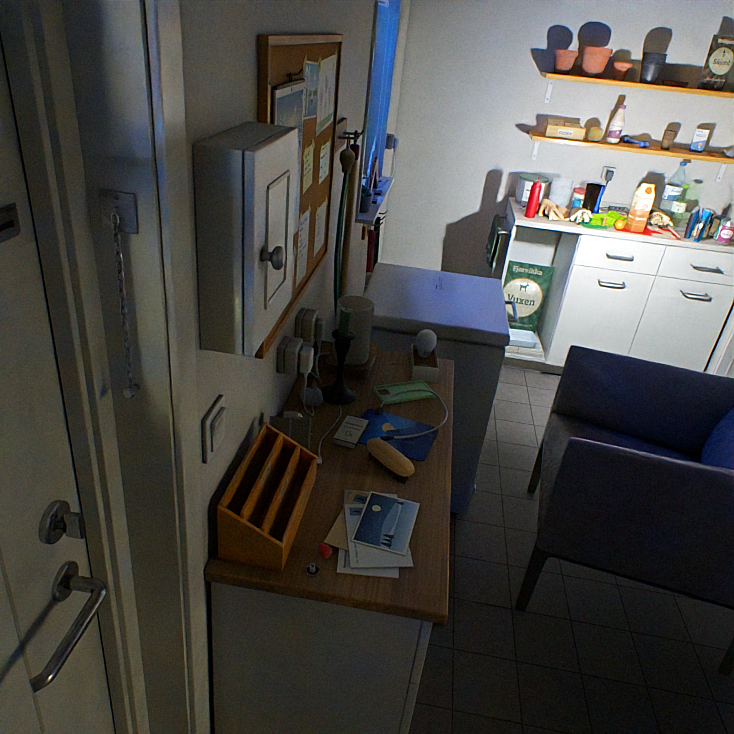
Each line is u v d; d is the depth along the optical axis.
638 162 3.474
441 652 1.947
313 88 1.274
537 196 3.190
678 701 1.891
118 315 0.736
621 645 2.043
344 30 1.578
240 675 1.200
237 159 0.739
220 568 1.065
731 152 3.263
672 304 3.307
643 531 1.819
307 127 1.276
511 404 3.312
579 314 3.403
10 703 0.748
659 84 3.230
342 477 1.309
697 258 3.178
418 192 3.714
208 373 0.927
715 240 3.209
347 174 1.660
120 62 0.601
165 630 1.006
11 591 0.710
